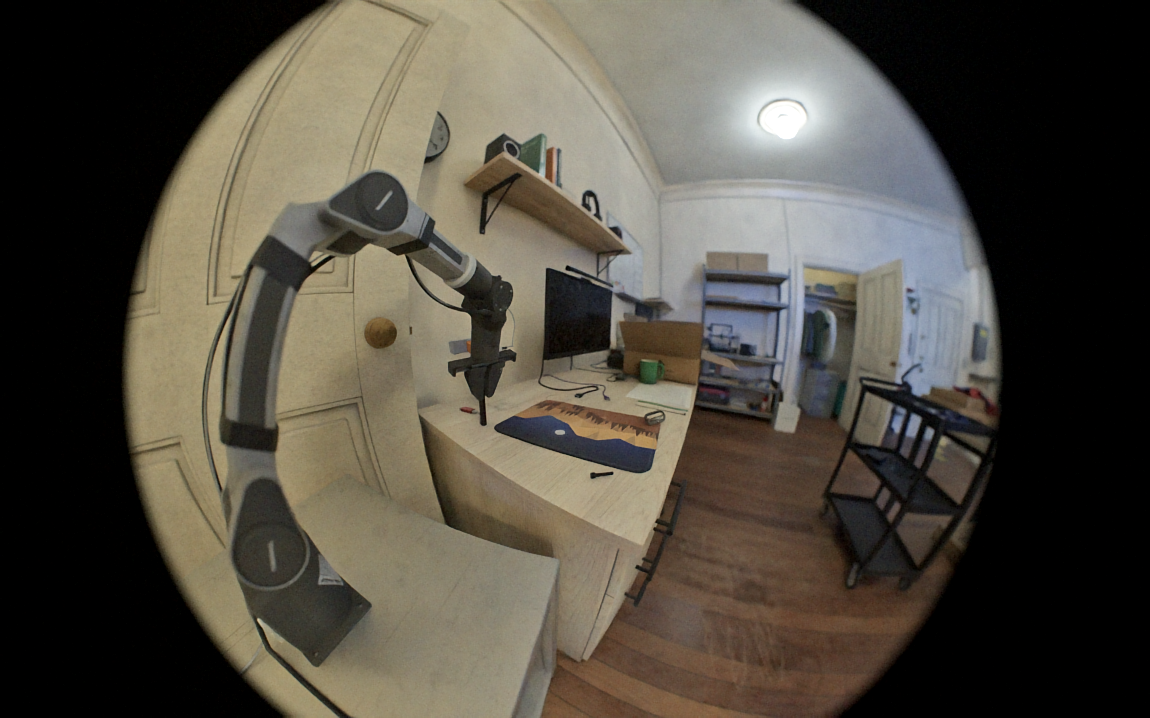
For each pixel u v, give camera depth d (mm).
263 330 72
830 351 1814
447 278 285
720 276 2373
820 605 285
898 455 400
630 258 1896
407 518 242
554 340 802
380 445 380
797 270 1832
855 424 623
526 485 305
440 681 68
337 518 199
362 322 329
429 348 639
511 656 103
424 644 96
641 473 333
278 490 69
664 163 2012
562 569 305
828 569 403
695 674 270
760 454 1482
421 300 591
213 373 108
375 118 210
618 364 1231
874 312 1099
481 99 504
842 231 1289
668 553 790
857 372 1437
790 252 1845
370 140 228
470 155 575
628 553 226
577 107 959
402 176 307
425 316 611
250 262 54
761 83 522
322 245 115
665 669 314
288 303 87
